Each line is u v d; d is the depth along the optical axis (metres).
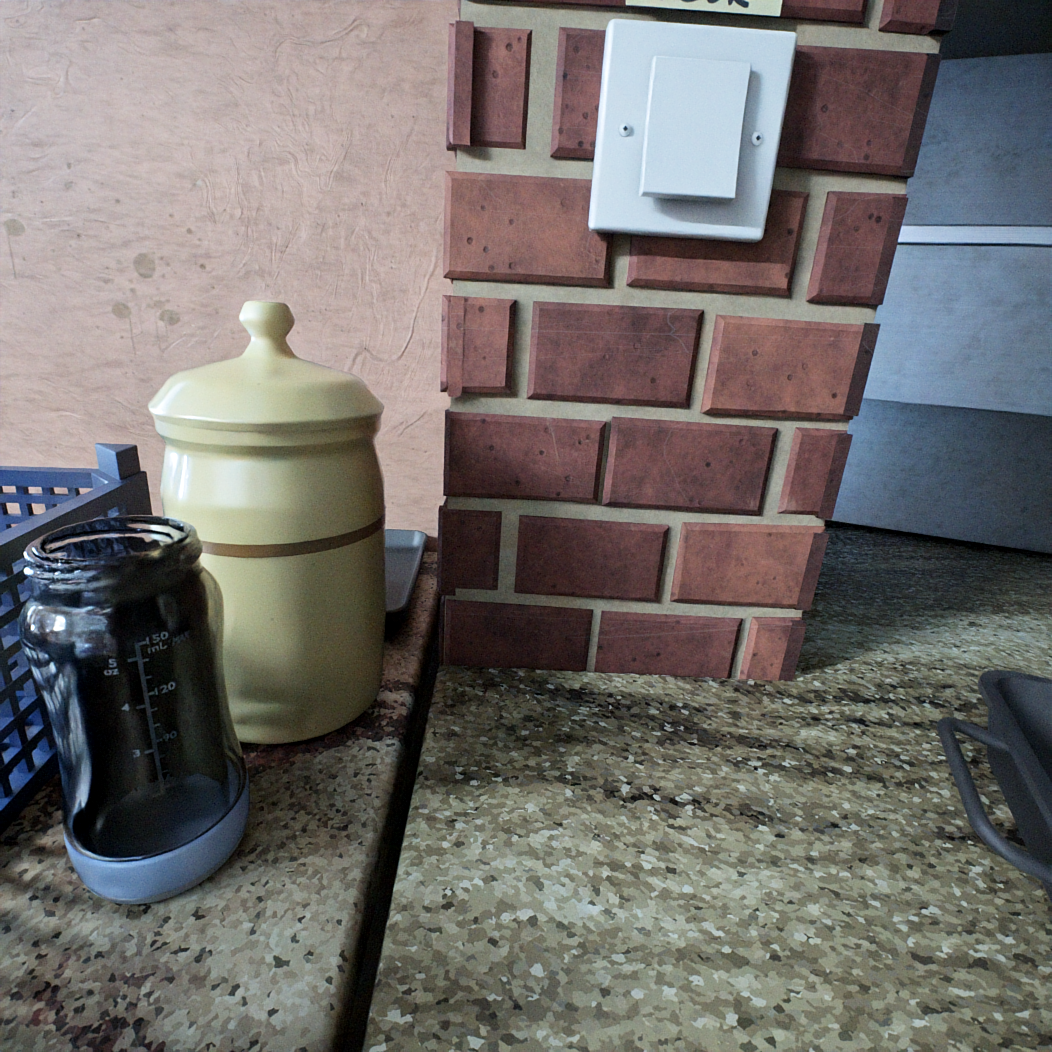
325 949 0.197
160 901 0.209
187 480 0.245
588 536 0.345
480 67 0.271
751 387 0.316
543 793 0.270
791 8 0.262
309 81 0.432
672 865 0.236
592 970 0.195
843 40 0.269
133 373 0.502
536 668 0.376
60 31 0.422
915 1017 0.186
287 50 0.426
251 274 0.476
